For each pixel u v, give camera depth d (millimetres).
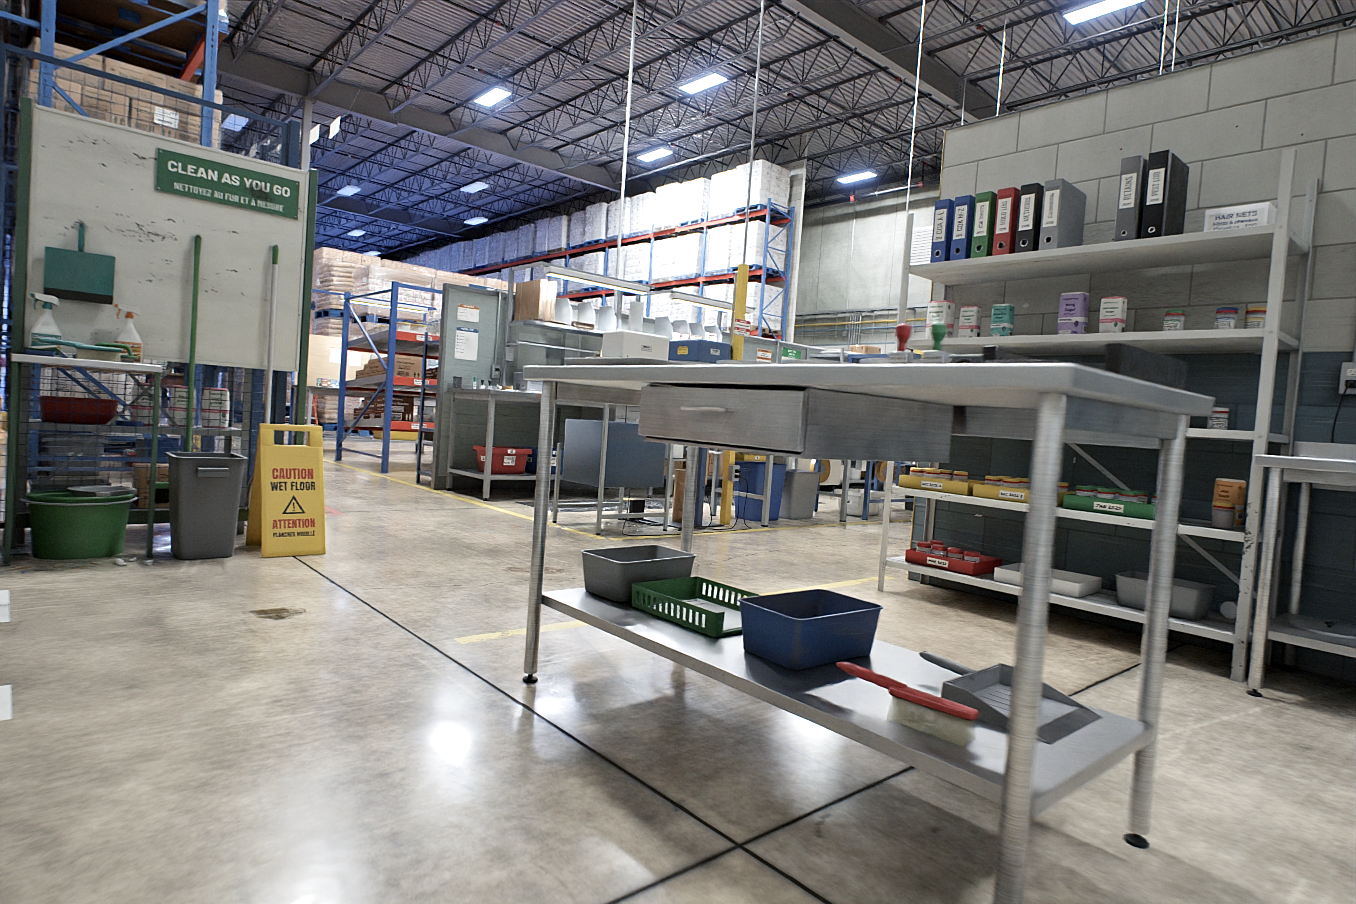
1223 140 3130
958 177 4001
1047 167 3659
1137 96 3374
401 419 8314
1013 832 1140
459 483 6859
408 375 8208
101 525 3319
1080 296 3305
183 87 6156
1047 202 3315
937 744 1339
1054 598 3170
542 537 2181
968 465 3913
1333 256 2859
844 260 25850
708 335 8287
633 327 5061
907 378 1249
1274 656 2956
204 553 3439
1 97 3300
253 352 3923
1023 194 3395
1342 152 2849
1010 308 3552
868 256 25133
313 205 4047
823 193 26574
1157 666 1511
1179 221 3123
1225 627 2816
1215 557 3108
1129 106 3397
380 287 14702
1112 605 3065
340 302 15504
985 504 3403
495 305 6967
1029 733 1133
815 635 1694
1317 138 2904
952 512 3971
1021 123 3759
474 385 6396
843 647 1765
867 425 1597
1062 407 1117
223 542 3483
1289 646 2867
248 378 4043
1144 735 1471
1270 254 2946
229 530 3493
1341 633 2533
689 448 2551
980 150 3915
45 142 3333
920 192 23765
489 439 6162
